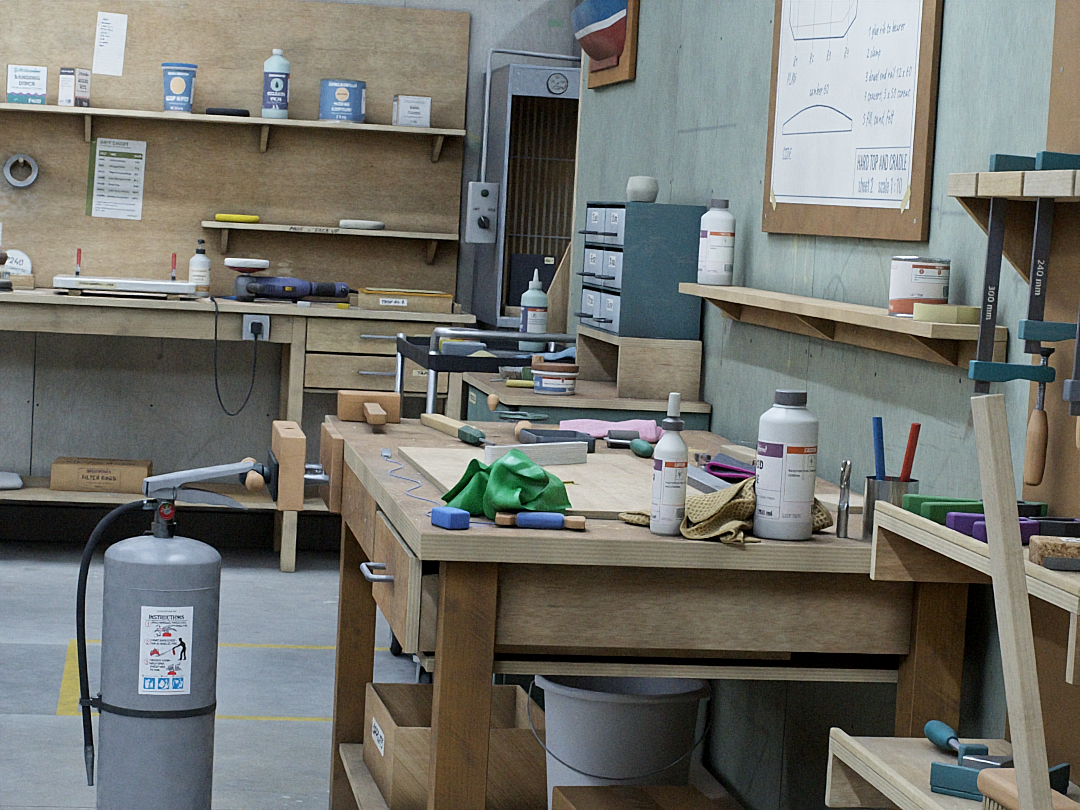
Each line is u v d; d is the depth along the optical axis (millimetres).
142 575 4095
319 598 7466
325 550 8517
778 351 4469
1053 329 2846
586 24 6081
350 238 8421
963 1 3522
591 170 6436
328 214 8402
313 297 8418
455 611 3165
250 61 8314
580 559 3145
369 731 4517
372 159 8411
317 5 8336
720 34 5032
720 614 3251
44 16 8189
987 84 3407
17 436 8311
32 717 5544
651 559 3161
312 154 8376
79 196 8258
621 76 5978
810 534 3243
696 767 4687
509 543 3128
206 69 8292
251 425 8441
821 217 4168
